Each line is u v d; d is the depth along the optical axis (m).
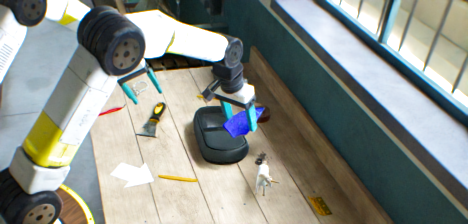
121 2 3.574
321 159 1.540
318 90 1.535
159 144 1.576
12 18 1.104
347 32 1.495
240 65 1.182
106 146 1.555
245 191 1.420
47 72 3.628
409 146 1.096
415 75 1.254
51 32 4.162
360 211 1.358
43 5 1.152
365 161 1.335
